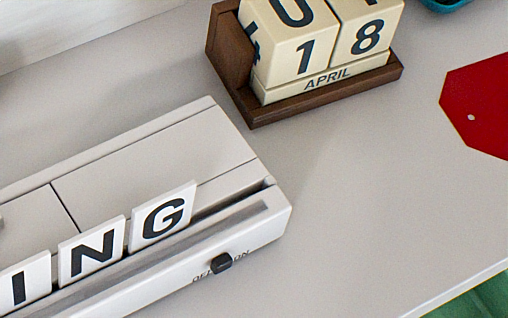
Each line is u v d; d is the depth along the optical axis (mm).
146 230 485
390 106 576
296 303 513
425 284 516
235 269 524
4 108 581
